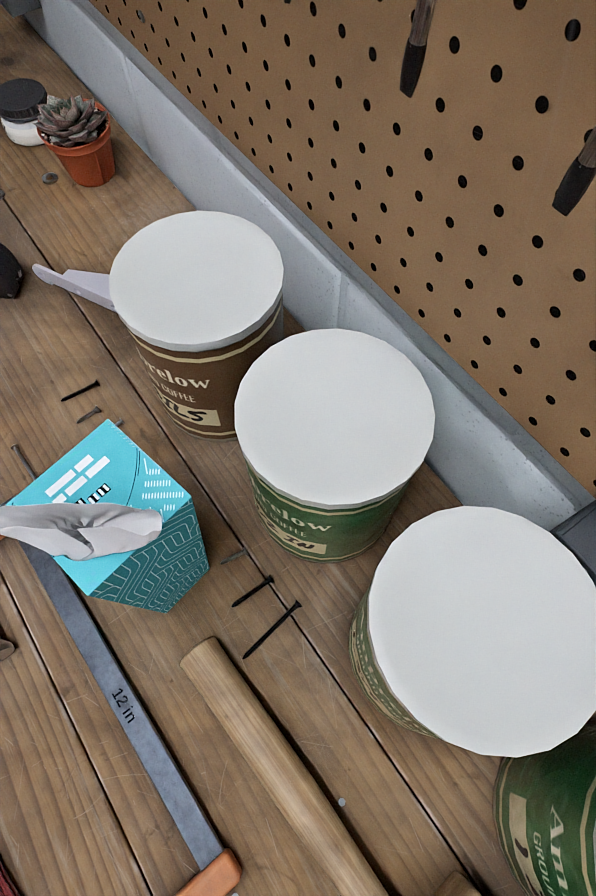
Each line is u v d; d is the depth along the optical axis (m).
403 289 0.364
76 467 0.317
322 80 0.316
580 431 0.296
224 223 0.429
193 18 0.400
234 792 0.400
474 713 0.276
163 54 0.474
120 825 0.396
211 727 0.419
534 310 0.276
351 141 0.324
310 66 0.319
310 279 0.521
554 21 0.195
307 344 0.377
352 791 0.399
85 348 0.575
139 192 0.677
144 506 0.306
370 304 0.457
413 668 0.286
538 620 0.296
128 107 0.691
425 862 0.381
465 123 0.249
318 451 0.341
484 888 0.375
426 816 0.393
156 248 0.418
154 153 0.702
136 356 0.569
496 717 0.276
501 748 0.269
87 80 0.774
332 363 0.370
